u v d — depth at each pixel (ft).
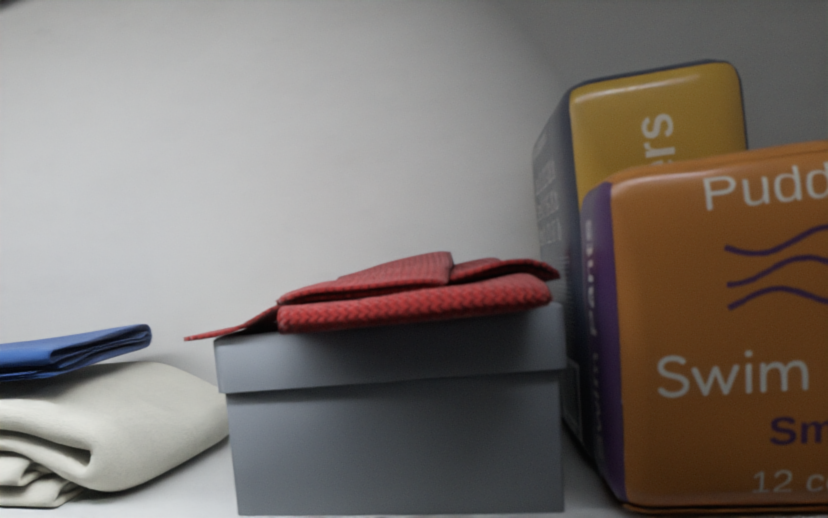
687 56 1.829
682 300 1.078
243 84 2.458
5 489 1.896
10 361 1.843
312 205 2.413
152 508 1.699
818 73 1.674
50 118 2.841
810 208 0.969
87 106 2.755
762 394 1.039
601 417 1.240
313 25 2.314
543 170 1.745
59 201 2.880
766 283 1.012
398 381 1.362
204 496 1.743
